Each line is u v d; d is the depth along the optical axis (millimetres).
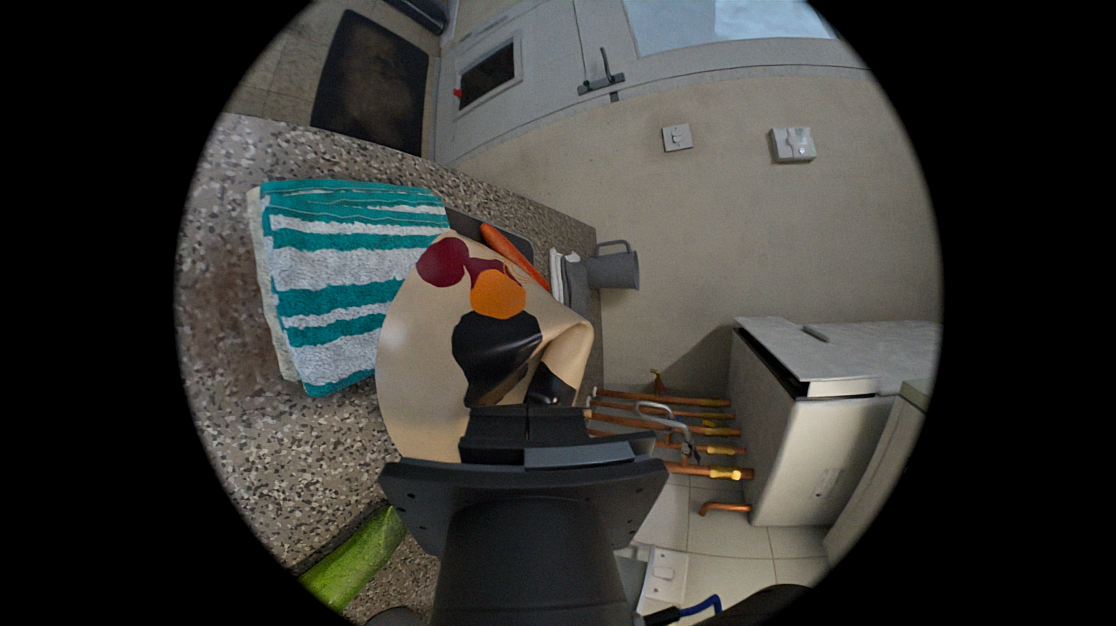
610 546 55
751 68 431
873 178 324
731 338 603
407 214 160
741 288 575
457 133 1005
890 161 278
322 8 365
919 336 204
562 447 76
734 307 591
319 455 115
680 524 297
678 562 225
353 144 144
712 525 276
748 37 415
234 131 60
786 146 429
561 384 182
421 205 176
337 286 115
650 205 663
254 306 90
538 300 207
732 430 418
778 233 504
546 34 712
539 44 735
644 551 257
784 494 218
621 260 594
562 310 195
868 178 334
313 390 94
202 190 51
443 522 61
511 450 74
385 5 605
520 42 760
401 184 192
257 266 88
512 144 855
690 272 639
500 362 153
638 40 574
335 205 113
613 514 70
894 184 287
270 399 93
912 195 255
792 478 214
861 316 400
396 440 149
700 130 553
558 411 97
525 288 224
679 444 420
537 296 215
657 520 317
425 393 143
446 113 1018
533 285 236
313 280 101
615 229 725
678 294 664
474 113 940
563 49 696
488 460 74
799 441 211
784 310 521
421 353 146
